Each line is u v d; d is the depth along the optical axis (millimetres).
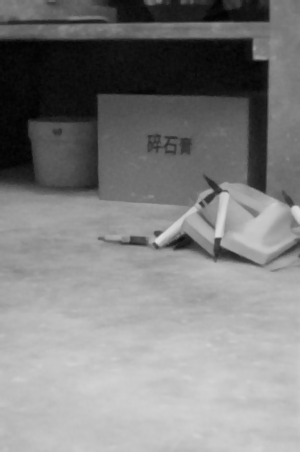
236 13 1959
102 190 1878
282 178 1615
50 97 2482
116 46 2387
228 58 2281
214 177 1775
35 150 2085
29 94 2438
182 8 1731
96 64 2416
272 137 1610
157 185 1827
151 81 2366
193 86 2326
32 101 2453
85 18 1725
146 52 2359
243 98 1727
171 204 1821
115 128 1845
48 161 2058
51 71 2469
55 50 2455
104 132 1856
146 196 1840
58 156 2046
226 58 2283
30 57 2429
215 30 1638
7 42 2267
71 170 2052
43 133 2043
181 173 1802
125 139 1840
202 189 1789
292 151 1600
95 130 2048
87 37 1733
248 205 1458
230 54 2277
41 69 2479
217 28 1636
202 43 2300
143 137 1823
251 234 1343
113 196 1870
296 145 1596
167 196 1822
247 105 1727
